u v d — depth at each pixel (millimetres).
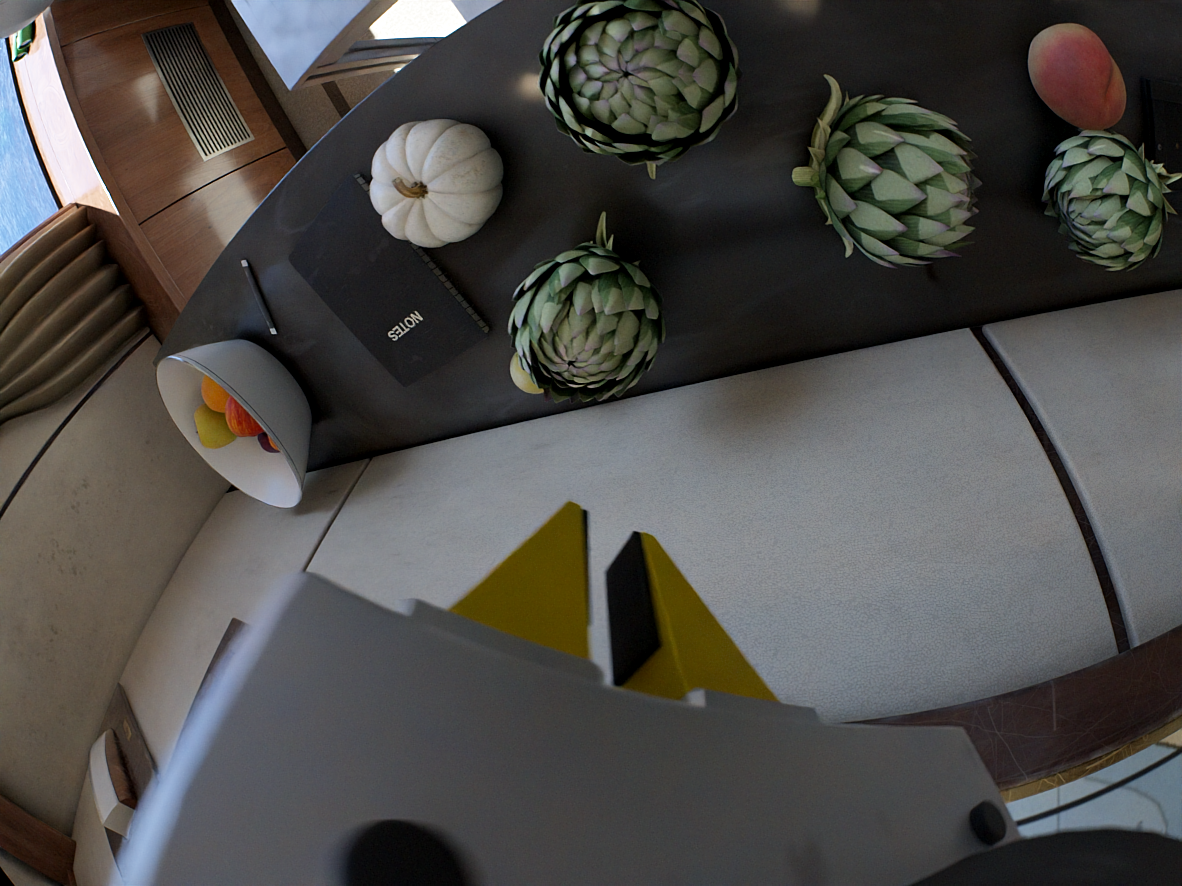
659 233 346
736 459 341
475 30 246
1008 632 160
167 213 676
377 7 309
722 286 367
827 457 303
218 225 818
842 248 318
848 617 217
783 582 252
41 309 455
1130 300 227
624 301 277
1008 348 282
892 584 217
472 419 542
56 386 497
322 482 655
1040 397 238
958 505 227
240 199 874
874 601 216
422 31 837
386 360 484
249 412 431
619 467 390
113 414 671
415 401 540
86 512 567
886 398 314
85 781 293
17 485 395
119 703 424
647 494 354
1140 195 121
